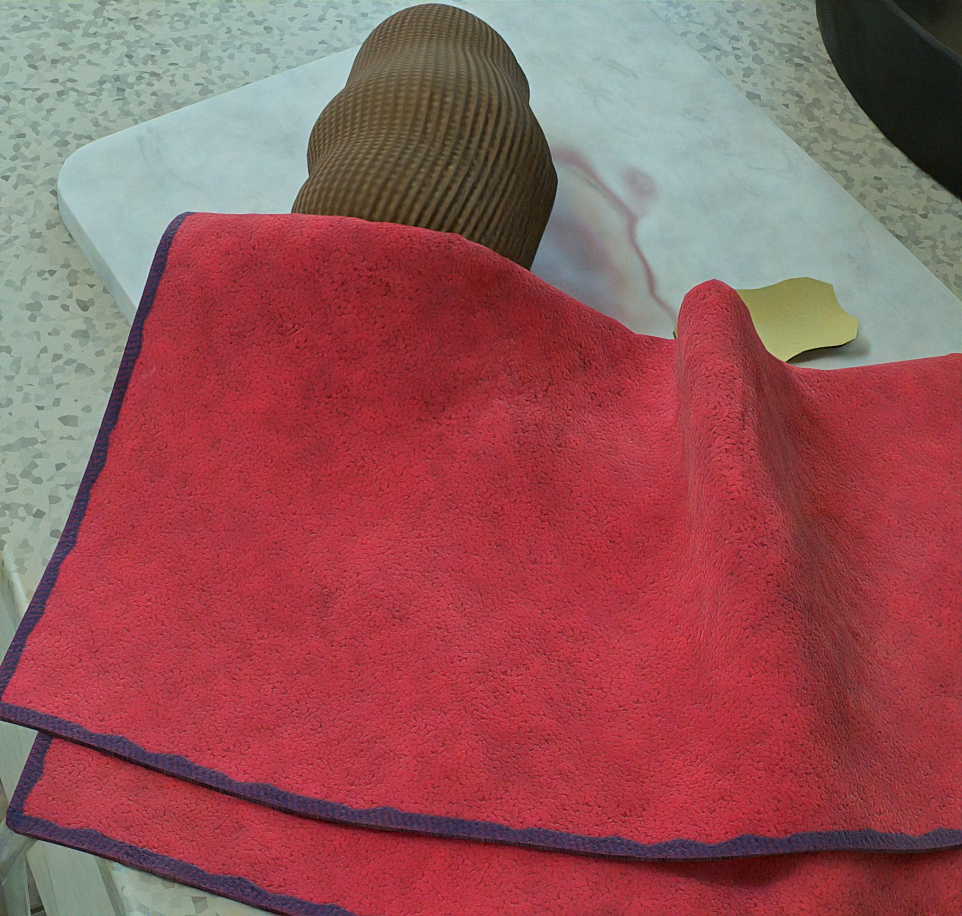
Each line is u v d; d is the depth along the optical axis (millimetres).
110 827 365
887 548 417
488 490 404
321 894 360
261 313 417
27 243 480
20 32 542
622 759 372
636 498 409
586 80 531
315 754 377
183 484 416
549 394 419
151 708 383
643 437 424
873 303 479
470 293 412
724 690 371
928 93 509
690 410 402
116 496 417
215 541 408
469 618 389
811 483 421
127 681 387
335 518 404
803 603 375
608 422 425
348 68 524
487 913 352
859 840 355
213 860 363
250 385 418
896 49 511
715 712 370
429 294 409
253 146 497
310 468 411
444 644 384
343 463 411
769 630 369
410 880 359
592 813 363
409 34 470
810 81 561
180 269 425
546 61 535
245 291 418
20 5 551
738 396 396
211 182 486
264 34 550
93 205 476
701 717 372
